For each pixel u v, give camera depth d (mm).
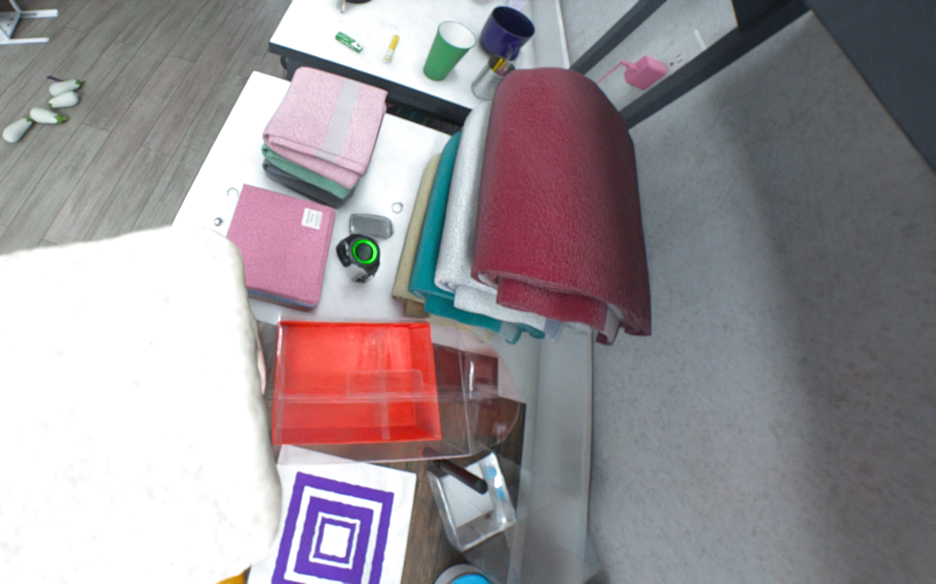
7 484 109
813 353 217
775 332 249
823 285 222
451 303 417
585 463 375
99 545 106
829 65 245
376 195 590
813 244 237
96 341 132
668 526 276
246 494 117
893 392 168
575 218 286
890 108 84
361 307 510
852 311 199
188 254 151
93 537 107
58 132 1506
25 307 135
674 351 338
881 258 190
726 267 309
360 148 474
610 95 554
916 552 146
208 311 142
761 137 302
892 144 196
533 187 303
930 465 150
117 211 1395
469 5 864
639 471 326
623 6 569
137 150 1519
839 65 237
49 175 1418
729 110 343
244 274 163
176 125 1597
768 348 251
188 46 1810
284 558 374
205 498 116
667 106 434
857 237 207
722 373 283
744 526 219
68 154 1469
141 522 110
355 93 513
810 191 247
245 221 459
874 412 173
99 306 138
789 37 284
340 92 508
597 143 329
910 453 156
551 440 433
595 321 261
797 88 272
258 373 144
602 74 588
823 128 244
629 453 345
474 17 845
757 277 277
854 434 179
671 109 426
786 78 284
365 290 521
